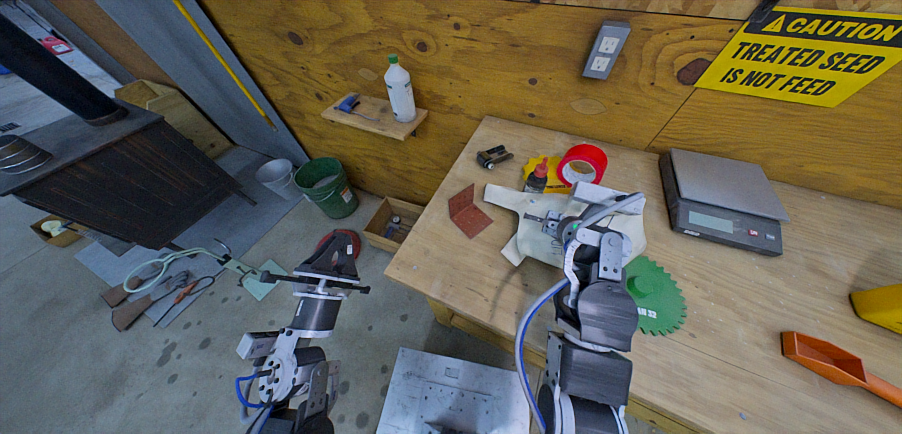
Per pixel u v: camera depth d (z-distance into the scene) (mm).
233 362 1168
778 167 605
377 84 958
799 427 340
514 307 448
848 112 485
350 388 1095
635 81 594
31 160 963
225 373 1141
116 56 1874
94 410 1068
